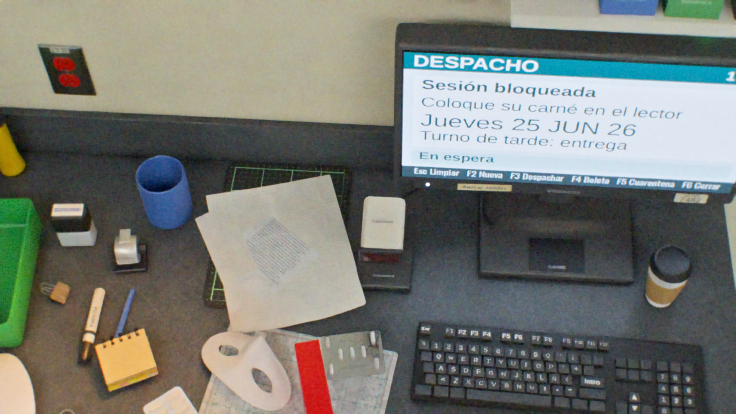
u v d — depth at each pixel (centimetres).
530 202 184.7
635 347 168.9
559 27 122.9
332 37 168.2
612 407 163.0
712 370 167.9
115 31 170.5
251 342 165.7
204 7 164.9
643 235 182.6
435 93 156.7
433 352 168.7
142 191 177.1
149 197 177.3
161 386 167.1
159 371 168.6
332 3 162.4
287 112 183.5
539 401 163.1
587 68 150.3
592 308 174.5
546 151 165.5
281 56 172.5
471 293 176.3
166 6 165.3
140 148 191.5
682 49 148.6
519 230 181.4
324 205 186.4
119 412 164.6
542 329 172.4
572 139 162.8
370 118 183.2
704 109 155.3
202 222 184.8
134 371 164.7
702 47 148.8
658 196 172.9
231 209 186.0
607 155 165.3
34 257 179.0
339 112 182.6
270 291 176.5
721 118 156.6
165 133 187.6
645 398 163.8
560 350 168.7
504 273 176.8
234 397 165.5
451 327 170.6
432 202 187.0
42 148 193.5
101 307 174.7
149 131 187.4
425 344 168.9
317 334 172.2
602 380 165.0
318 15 164.6
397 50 150.6
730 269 178.6
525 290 176.6
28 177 190.9
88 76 178.8
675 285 167.1
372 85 176.5
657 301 172.3
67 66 176.9
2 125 180.9
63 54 174.9
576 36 150.2
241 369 164.4
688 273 166.2
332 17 164.7
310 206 186.2
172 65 176.0
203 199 187.8
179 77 178.3
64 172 191.5
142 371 164.9
